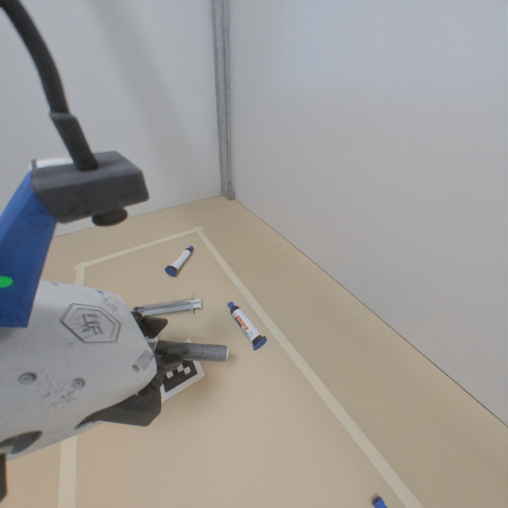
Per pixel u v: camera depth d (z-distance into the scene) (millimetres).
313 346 345
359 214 356
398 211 291
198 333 353
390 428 248
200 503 188
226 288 443
